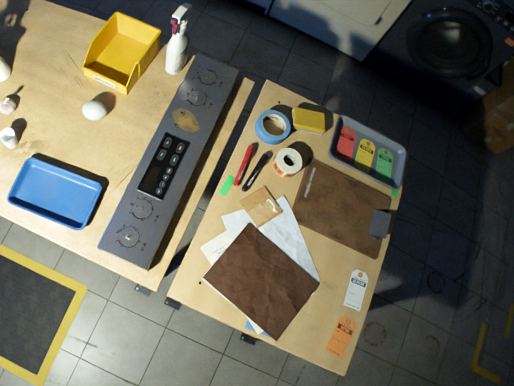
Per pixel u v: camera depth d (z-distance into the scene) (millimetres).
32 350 1796
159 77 1196
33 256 1898
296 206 1088
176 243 1084
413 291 2006
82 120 1144
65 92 1162
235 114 1186
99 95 1167
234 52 2249
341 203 1102
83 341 1829
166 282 1919
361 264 1070
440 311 1994
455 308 2005
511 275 2086
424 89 2196
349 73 2292
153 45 1140
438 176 2184
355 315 1036
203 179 1131
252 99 2182
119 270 1056
